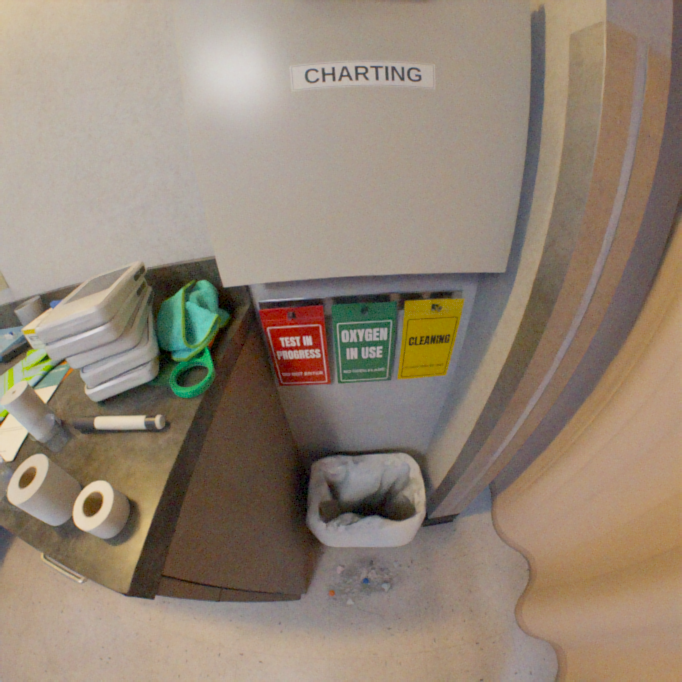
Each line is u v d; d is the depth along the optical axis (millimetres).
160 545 155
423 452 828
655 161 143
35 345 371
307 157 254
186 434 235
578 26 105
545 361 314
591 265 226
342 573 687
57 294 433
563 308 262
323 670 413
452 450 598
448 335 493
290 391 628
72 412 250
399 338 536
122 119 274
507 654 365
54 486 135
